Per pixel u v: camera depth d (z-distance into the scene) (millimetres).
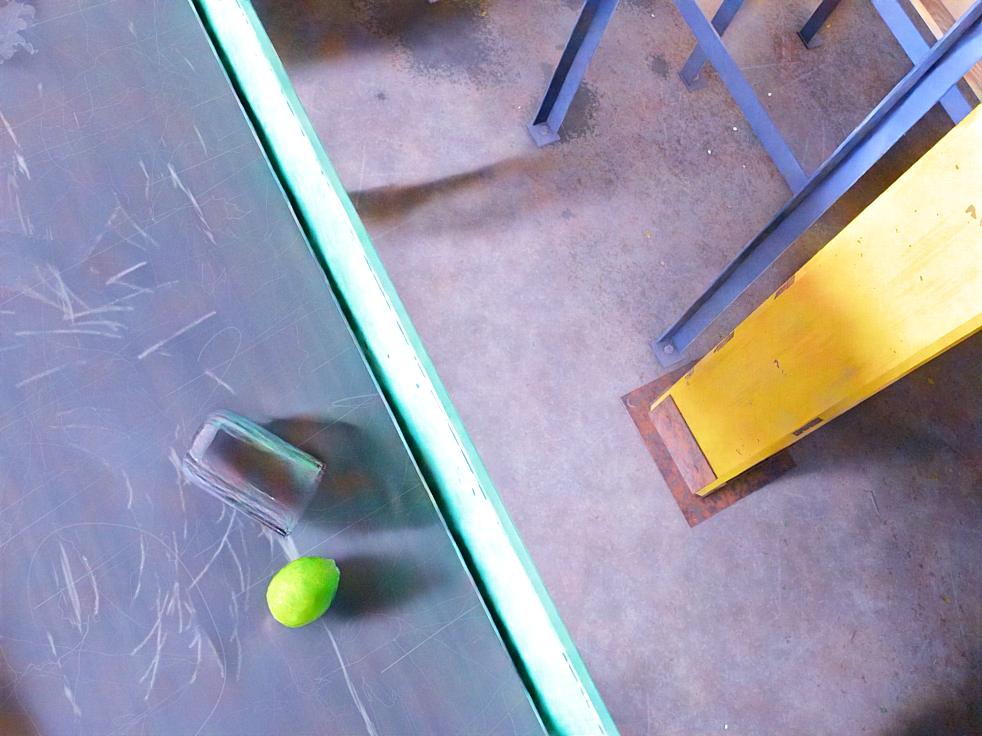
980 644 1810
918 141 2237
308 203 879
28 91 875
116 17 924
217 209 878
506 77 2019
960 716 1749
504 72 2022
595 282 1892
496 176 1925
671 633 1675
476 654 791
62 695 710
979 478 1943
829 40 2285
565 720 763
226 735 726
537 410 1765
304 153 830
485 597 838
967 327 1103
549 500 1709
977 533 1896
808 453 1869
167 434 795
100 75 898
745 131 2122
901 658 1762
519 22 2080
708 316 1744
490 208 1895
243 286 857
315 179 829
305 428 825
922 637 1787
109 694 717
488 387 1758
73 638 725
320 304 868
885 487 1883
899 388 1975
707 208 2022
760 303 1968
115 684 721
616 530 1719
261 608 764
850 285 1234
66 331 806
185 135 896
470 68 2005
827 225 2083
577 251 1908
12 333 794
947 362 2028
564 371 1807
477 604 806
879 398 1954
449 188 1889
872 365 1251
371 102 1917
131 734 712
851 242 1205
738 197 2052
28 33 895
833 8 2152
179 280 845
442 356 1758
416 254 1820
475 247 1856
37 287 813
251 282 860
